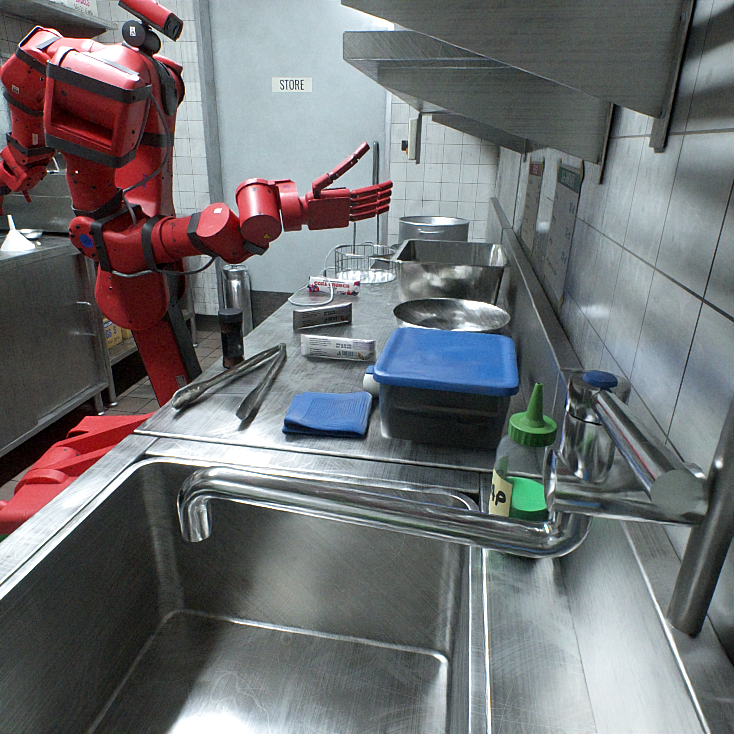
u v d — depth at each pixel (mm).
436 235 2521
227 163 3379
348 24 2986
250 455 729
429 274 1218
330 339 1050
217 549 756
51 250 2087
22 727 536
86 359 2402
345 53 591
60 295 2212
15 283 1982
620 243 540
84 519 603
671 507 164
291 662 735
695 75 390
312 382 956
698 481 161
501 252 1337
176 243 1060
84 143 981
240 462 713
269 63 3128
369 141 3189
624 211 536
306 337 1058
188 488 314
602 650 394
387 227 3222
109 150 986
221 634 774
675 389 379
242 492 307
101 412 2524
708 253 346
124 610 697
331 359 1060
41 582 545
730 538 267
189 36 3026
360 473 695
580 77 441
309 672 722
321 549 723
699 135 375
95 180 1041
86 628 623
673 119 426
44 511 611
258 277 3622
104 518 639
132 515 697
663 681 289
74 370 2331
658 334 419
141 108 1014
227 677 712
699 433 337
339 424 786
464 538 292
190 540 327
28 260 1980
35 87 1335
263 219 996
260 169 3358
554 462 271
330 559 727
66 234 2378
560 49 436
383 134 3162
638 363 458
